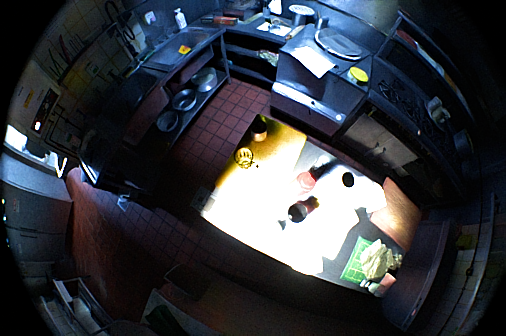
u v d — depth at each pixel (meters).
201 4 1.153
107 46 0.630
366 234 0.732
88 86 0.692
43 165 0.917
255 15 1.285
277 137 0.829
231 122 1.858
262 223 0.741
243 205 0.758
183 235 1.547
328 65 1.019
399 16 0.528
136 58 0.952
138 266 1.414
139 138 1.128
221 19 1.154
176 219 1.582
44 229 0.708
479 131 0.535
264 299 1.351
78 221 1.450
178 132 1.600
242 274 1.474
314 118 1.501
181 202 1.627
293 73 1.222
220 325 0.705
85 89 0.677
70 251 1.278
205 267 1.436
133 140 1.076
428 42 0.572
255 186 0.768
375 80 0.997
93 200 1.560
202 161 1.738
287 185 0.785
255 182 0.772
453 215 1.006
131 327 0.329
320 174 0.793
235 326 0.757
